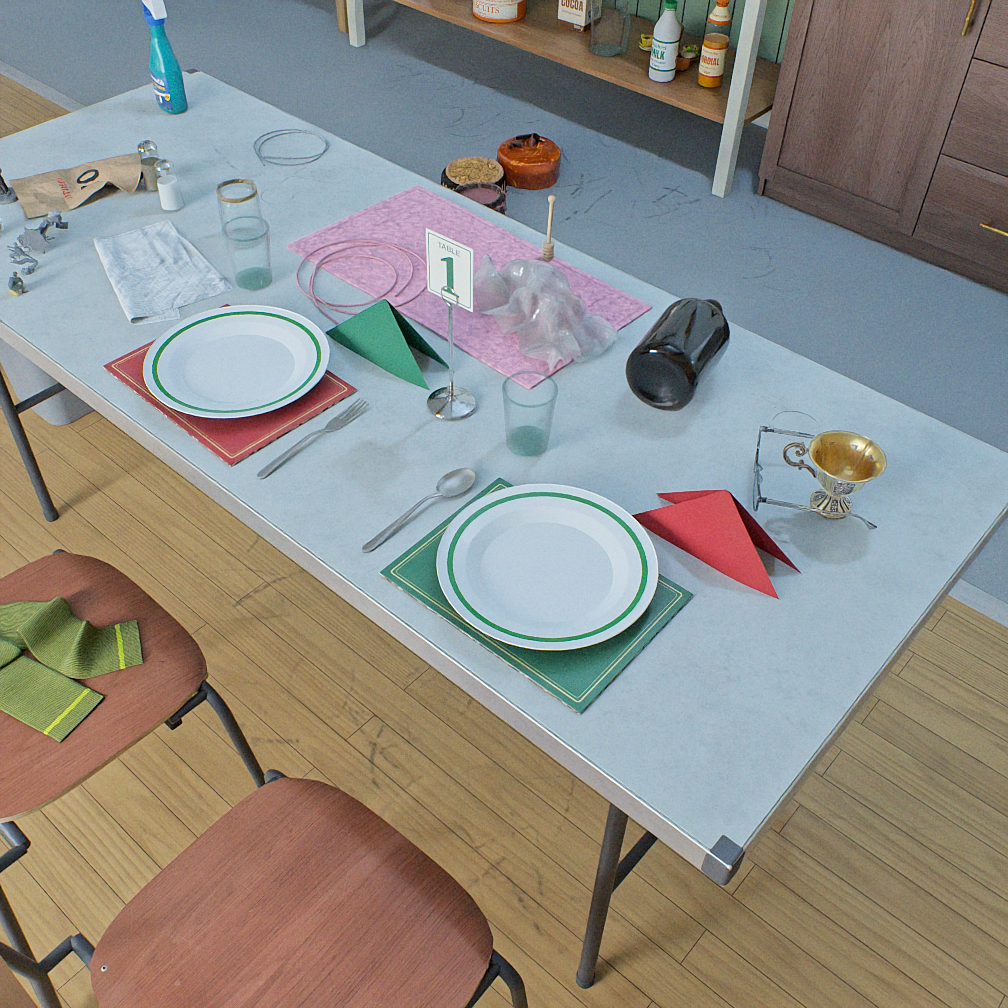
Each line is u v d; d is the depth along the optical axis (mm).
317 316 1621
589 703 1130
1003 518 1378
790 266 3111
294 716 1983
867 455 1316
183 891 1280
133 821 1826
